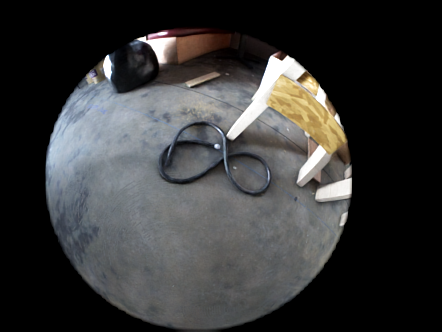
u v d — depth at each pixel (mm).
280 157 566
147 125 618
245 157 561
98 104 721
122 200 499
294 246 432
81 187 512
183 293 382
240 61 932
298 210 484
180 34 500
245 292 377
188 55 837
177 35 516
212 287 392
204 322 314
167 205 496
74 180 523
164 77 778
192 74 785
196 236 461
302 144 599
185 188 517
